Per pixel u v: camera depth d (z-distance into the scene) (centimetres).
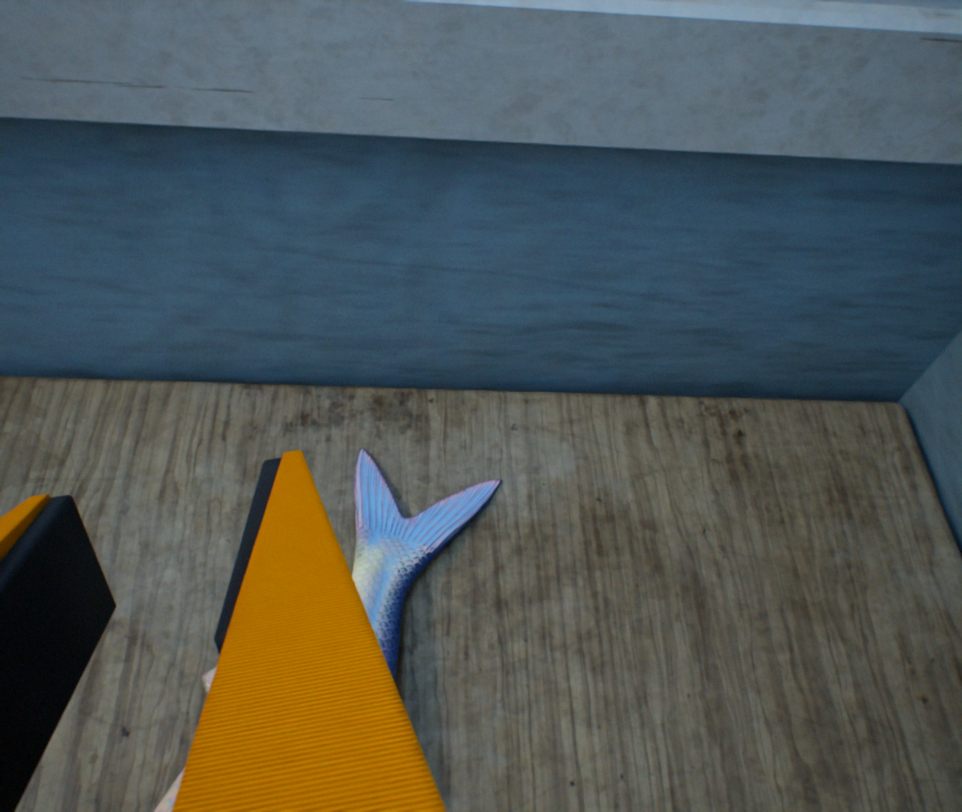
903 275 25.6
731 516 26.8
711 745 22.8
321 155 21.6
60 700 7.6
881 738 23.2
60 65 18.8
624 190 22.7
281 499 7.6
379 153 21.6
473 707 22.9
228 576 24.5
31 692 7.2
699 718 23.2
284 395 28.2
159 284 25.4
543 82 19.3
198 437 27.1
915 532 27.0
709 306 26.6
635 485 27.2
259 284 25.4
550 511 26.5
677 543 26.2
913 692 24.0
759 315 27.0
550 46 18.6
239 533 25.3
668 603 25.0
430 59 18.8
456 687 23.2
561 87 19.5
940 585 26.0
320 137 21.2
